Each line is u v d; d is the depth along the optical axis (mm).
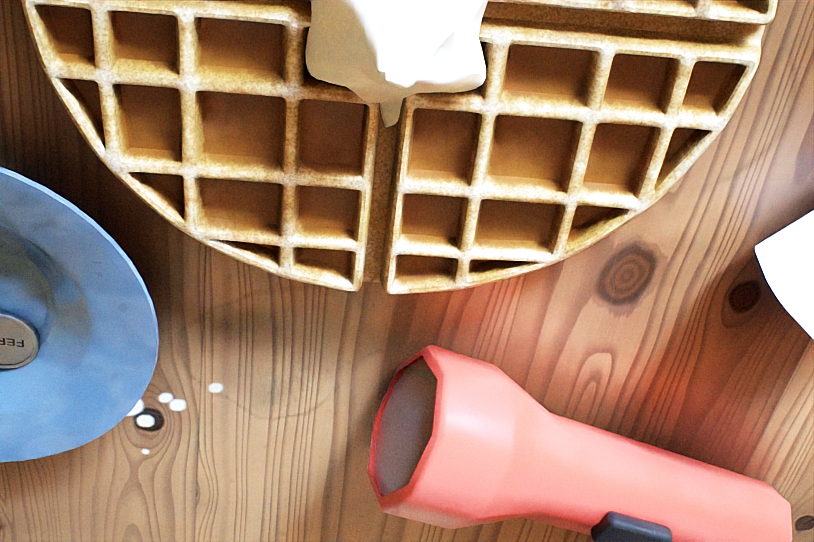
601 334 355
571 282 341
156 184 300
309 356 359
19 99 298
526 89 284
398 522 412
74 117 281
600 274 339
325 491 400
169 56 277
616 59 279
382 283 320
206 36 274
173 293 341
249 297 343
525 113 282
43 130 304
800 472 398
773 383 370
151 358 335
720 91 285
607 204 300
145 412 374
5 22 284
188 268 335
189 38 268
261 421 377
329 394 370
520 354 360
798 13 286
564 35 271
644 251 334
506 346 357
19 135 305
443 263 320
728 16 267
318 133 292
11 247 322
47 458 387
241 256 310
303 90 277
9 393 352
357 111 287
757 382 369
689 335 356
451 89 270
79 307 329
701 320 352
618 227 306
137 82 275
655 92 285
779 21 287
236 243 311
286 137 286
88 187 316
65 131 305
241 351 357
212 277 338
